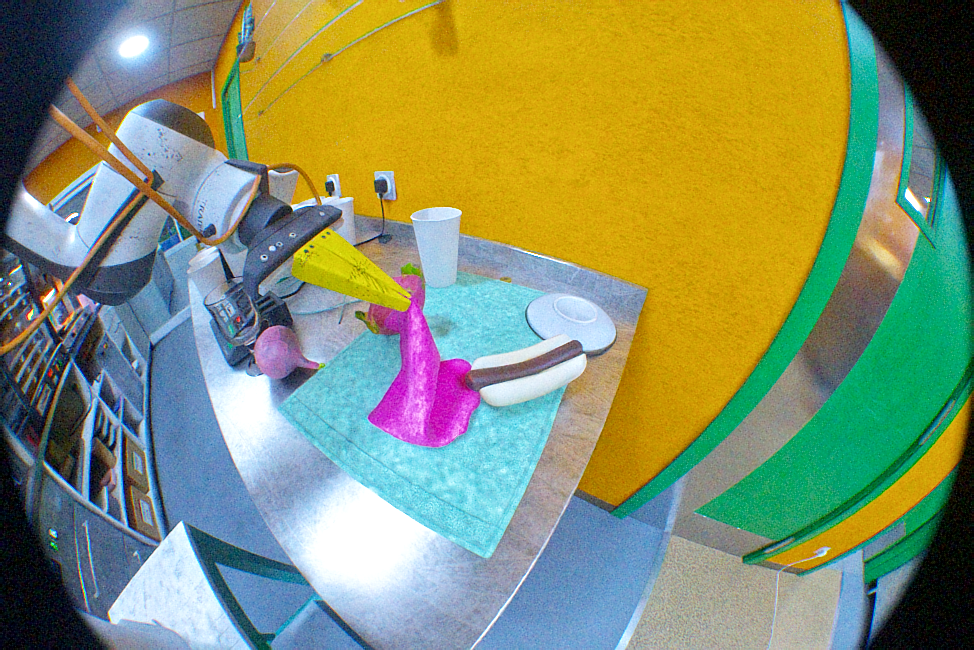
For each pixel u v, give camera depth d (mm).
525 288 515
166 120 66
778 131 175
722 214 312
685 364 488
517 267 588
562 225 499
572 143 396
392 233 759
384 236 733
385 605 150
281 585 622
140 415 874
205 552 197
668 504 747
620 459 755
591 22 234
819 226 197
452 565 184
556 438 284
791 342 304
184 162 106
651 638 498
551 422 296
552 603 689
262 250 172
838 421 264
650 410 600
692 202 335
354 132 640
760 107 174
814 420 316
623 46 241
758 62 126
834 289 217
